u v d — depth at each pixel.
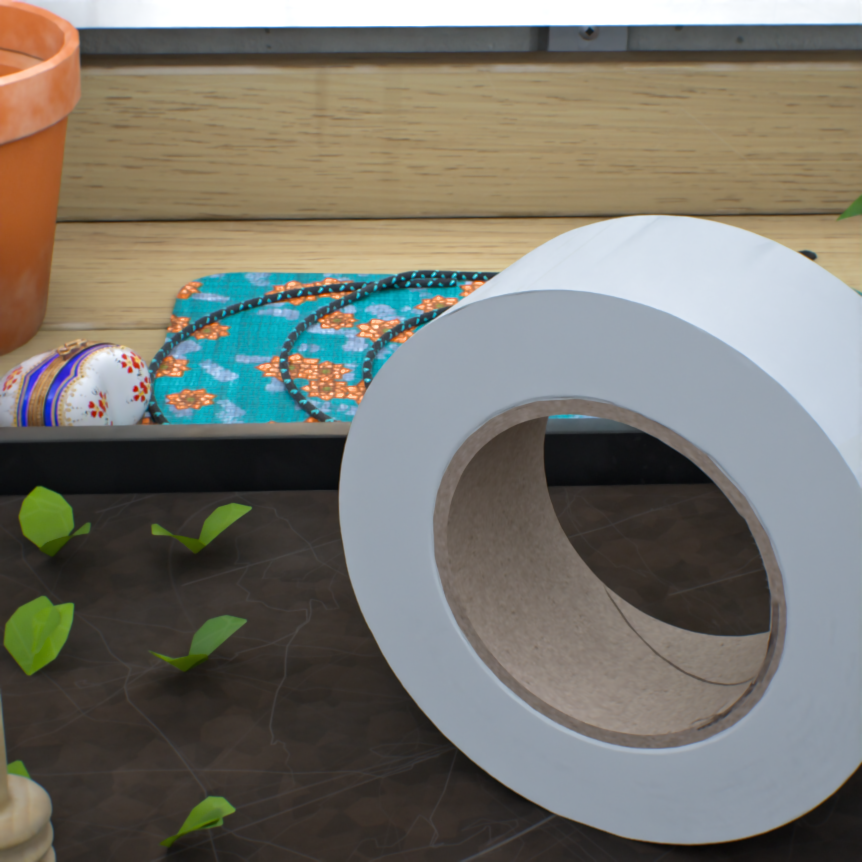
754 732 0.392
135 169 0.803
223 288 0.754
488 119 0.802
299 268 0.777
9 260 0.689
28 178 0.680
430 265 0.781
